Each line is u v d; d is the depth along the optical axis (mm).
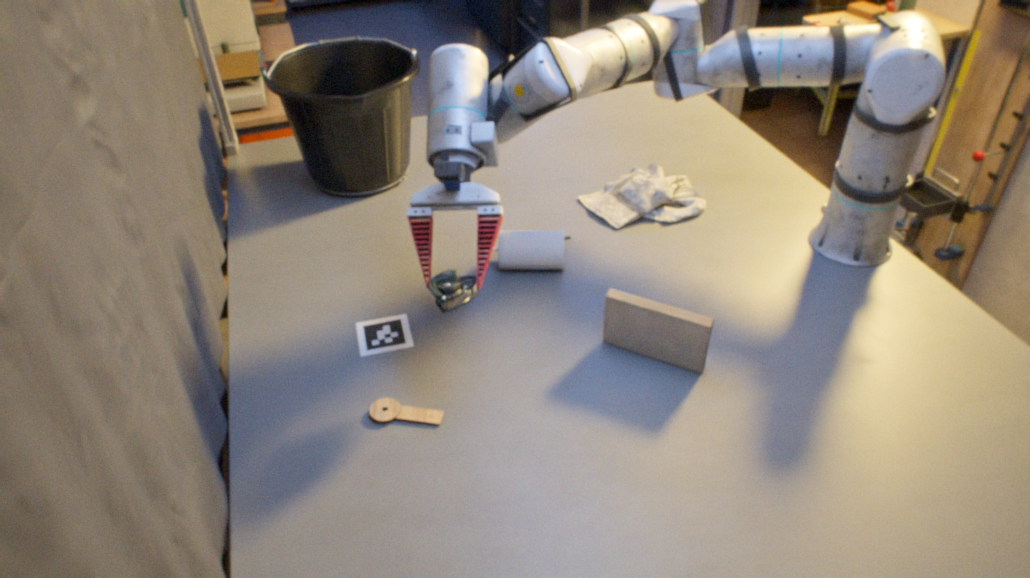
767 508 1007
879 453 1076
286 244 1542
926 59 1180
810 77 1348
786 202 1623
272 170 1797
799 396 1168
